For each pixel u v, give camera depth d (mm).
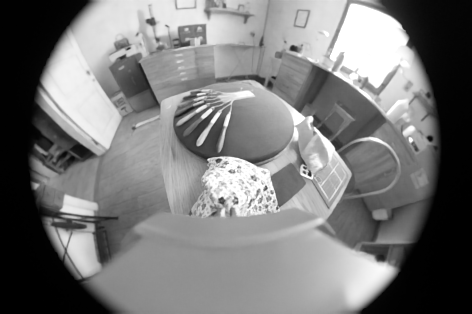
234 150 221
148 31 711
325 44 755
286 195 190
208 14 891
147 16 507
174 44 978
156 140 1090
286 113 313
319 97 1318
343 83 855
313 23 662
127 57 667
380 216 429
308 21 693
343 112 745
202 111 267
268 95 358
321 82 1088
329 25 512
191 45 950
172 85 1237
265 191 188
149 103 1396
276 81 1307
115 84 982
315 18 580
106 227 426
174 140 266
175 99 389
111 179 726
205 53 1087
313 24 674
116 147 975
